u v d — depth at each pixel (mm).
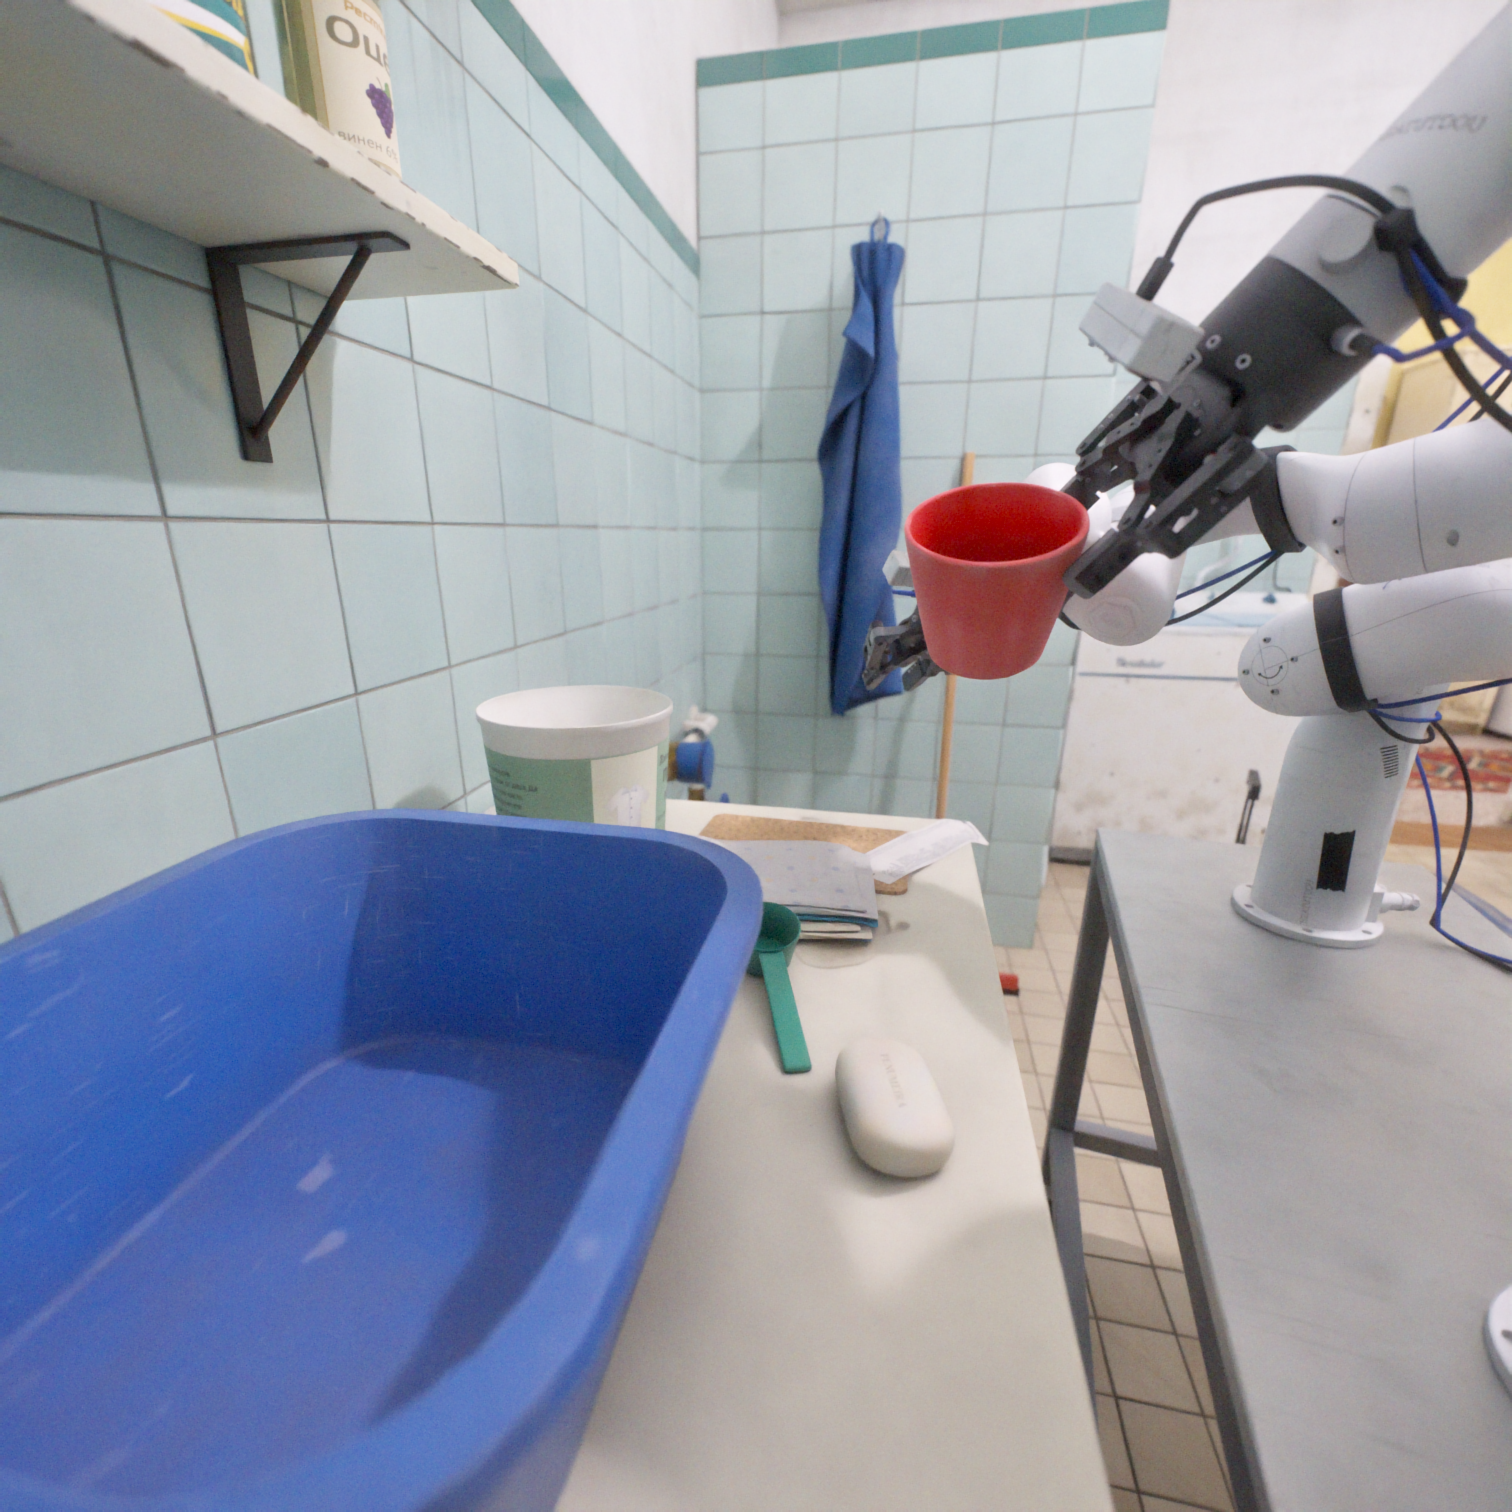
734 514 1805
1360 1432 328
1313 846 712
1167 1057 563
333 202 443
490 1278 332
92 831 468
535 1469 217
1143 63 1395
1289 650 640
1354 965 683
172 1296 325
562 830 451
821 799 1984
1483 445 420
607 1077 455
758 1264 343
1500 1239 418
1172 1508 849
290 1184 380
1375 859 702
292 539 606
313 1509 137
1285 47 2095
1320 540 501
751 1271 340
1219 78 2145
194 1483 261
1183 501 373
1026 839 1899
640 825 719
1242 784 2285
